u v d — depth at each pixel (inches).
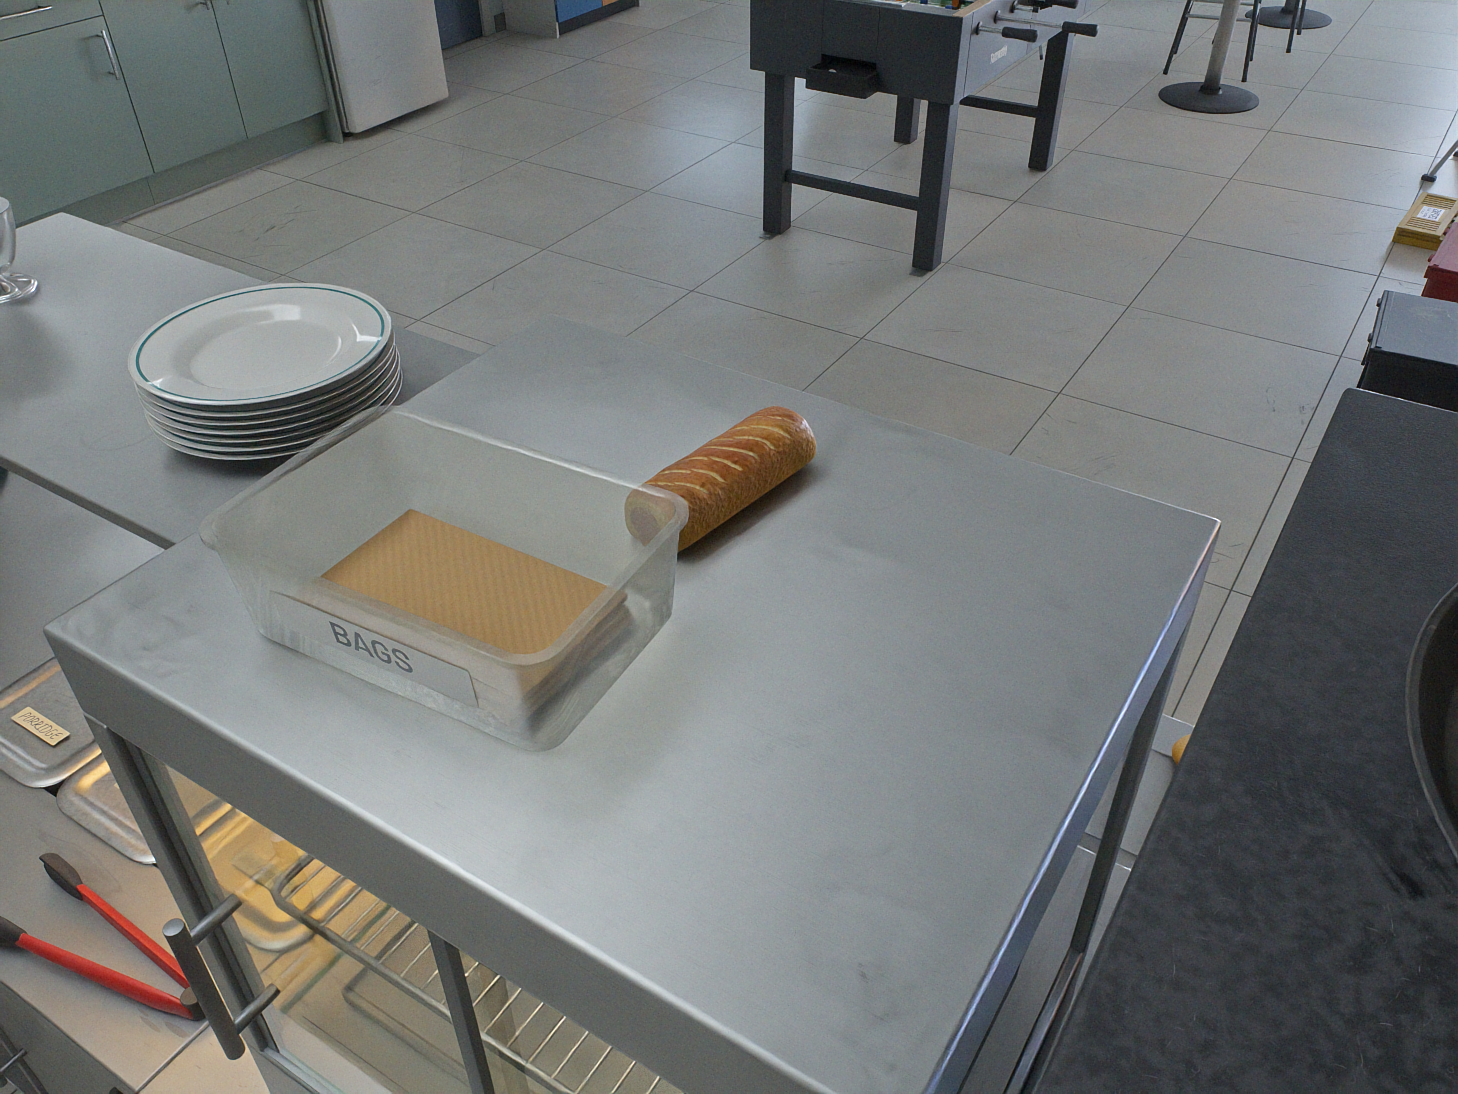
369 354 34.25
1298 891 14.34
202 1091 37.66
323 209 184.84
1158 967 13.56
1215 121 210.88
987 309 155.57
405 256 170.86
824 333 151.03
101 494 33.24
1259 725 16.47
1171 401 136.87
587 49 251.55
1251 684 17.09
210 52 182.41
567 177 194.31
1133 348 146.80
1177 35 228.20
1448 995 13.26
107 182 175.37
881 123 212.87
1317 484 20.96
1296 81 227.58
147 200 184.32
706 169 196.36
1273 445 129.40
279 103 195.56
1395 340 128.38
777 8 153.83
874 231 175.74
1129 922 14.02
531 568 24.63
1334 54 240.65
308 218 182.12
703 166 197.44
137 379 33.24
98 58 168.44
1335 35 251.06
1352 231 173.08
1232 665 17.41
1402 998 13.24
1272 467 126.07
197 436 33.14
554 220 180.52
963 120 213.49
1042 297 158.07
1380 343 127.59
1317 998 13.24
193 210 185.04
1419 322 131.49
